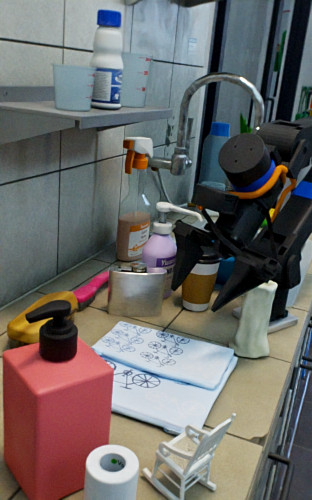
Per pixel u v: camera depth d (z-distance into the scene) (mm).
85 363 462
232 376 702
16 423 468
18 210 811
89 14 880
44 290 906
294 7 3146
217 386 655
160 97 1242
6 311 818
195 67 1425
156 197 1359
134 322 824
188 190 1603
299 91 3402
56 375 442
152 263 880
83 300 834
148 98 1178
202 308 880
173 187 1467
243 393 667
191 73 1406
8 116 684
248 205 691
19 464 478
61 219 937
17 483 491
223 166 659
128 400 611
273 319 845
